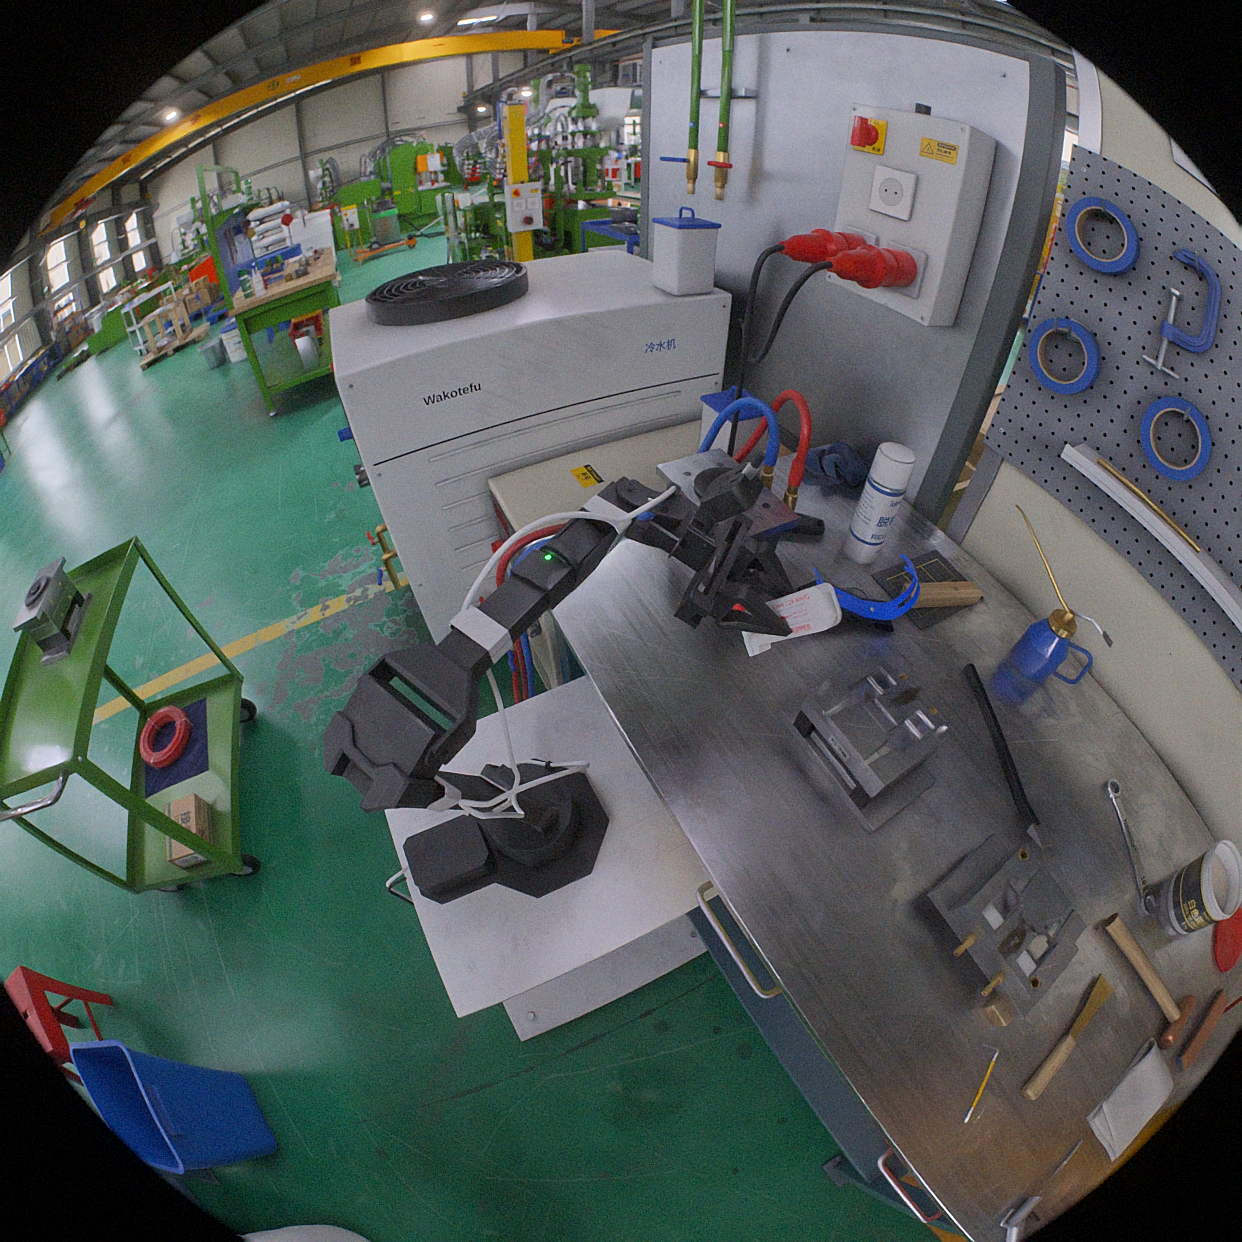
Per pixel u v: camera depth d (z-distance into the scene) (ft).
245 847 4.117
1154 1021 1.119
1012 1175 0.866
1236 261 0.655
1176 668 1.860
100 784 2.171
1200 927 1.238
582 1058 3.248
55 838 3.646
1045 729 2.165
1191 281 1.004
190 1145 1.338
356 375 2.783
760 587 1.871
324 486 7.785
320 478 7.944
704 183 3.513
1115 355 1.581
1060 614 2.175
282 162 53.072
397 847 2.370
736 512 1.497
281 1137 2.385
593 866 2.356
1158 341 1.337
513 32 29.370
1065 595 2.447
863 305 2.897
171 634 5.768
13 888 2.919
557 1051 3.277
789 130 2.552
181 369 13.247
